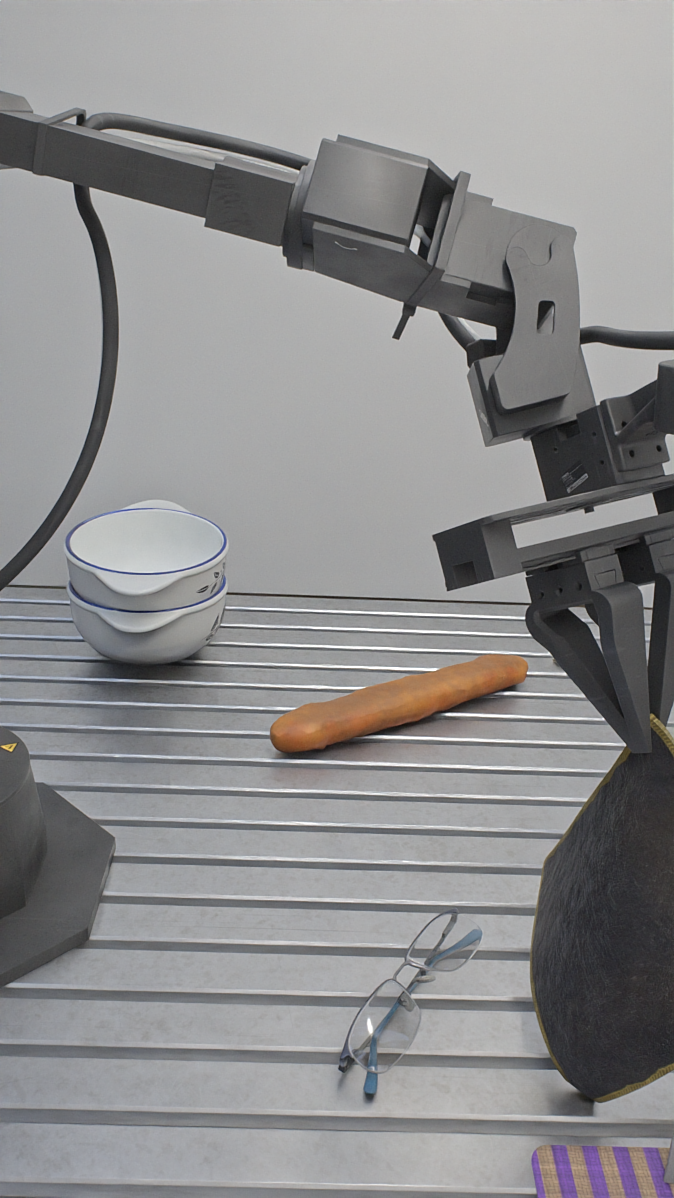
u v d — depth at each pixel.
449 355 0.985
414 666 0.948
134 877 0.669
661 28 0.881
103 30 0.878
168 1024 0.562
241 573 1.070
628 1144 0.507
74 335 0.976
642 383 0.997
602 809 0.505
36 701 0.866
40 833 0.655
